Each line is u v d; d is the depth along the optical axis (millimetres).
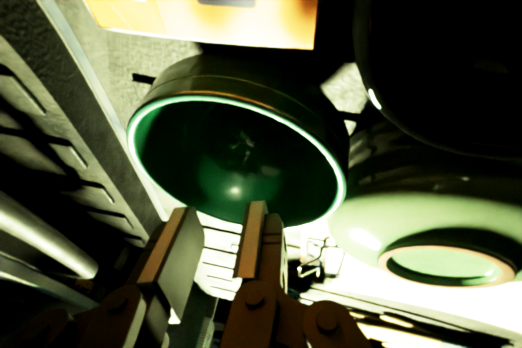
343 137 143
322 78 189
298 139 205
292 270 479
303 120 122
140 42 197
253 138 219
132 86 230
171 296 102
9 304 550
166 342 101
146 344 93
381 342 4675
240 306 81
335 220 195
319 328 73
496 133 131
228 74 124
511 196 143
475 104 139
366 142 193
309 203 193
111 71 223
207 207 210
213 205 213
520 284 330
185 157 207
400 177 157
